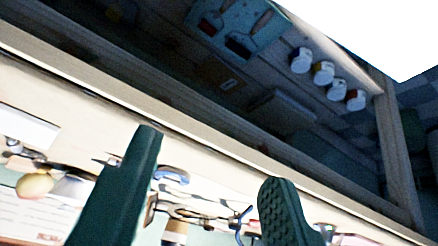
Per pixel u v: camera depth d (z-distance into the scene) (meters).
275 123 1.110
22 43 0.213
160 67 1.045
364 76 0.855
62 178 0.484
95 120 0.256
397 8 0.267
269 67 0.910
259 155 0.342
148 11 0.800
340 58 0.808
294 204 0.095
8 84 0.223
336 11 0.284
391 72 0.345
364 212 0.458
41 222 0.648
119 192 0.061
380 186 1.899
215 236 0.938
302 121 1.055
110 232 0.053
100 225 0.053
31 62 0.218
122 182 0.064
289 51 0.826
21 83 0.216
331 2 0.276
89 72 0.239
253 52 0.855
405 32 0.289
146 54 1.025
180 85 0.349
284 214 0.092
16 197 0.636
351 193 0.527
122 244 0.053
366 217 0.456
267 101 0.990
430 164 1.675
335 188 0.497
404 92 1.268
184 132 0.283
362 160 1.844
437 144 1.406
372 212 0.475
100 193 0.059
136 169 0.070
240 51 0.807
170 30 0.851
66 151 0.394
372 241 0.522
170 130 0.277
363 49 0.321
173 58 0.974
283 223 0.091
